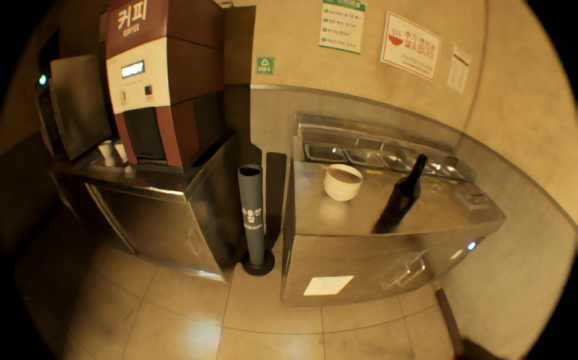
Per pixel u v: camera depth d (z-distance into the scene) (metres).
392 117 0.791
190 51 0.346
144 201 0.492
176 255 0.721
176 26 0.247
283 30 0.575
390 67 0.639
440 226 0.362
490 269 0.431
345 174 0.459
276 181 1.053
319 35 0.585
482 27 0.309
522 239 0.270
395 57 0.598
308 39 0.599
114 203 0.519
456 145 0.843
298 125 0.816
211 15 0.367
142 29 0.205
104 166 0.445
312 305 0.720
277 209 1.194
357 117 0.808
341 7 0.489
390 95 0.725
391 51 0.584
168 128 0.370
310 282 0.503
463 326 0.429
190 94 0.415
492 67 0.395
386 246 0.373
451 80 0.604
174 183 0.431
